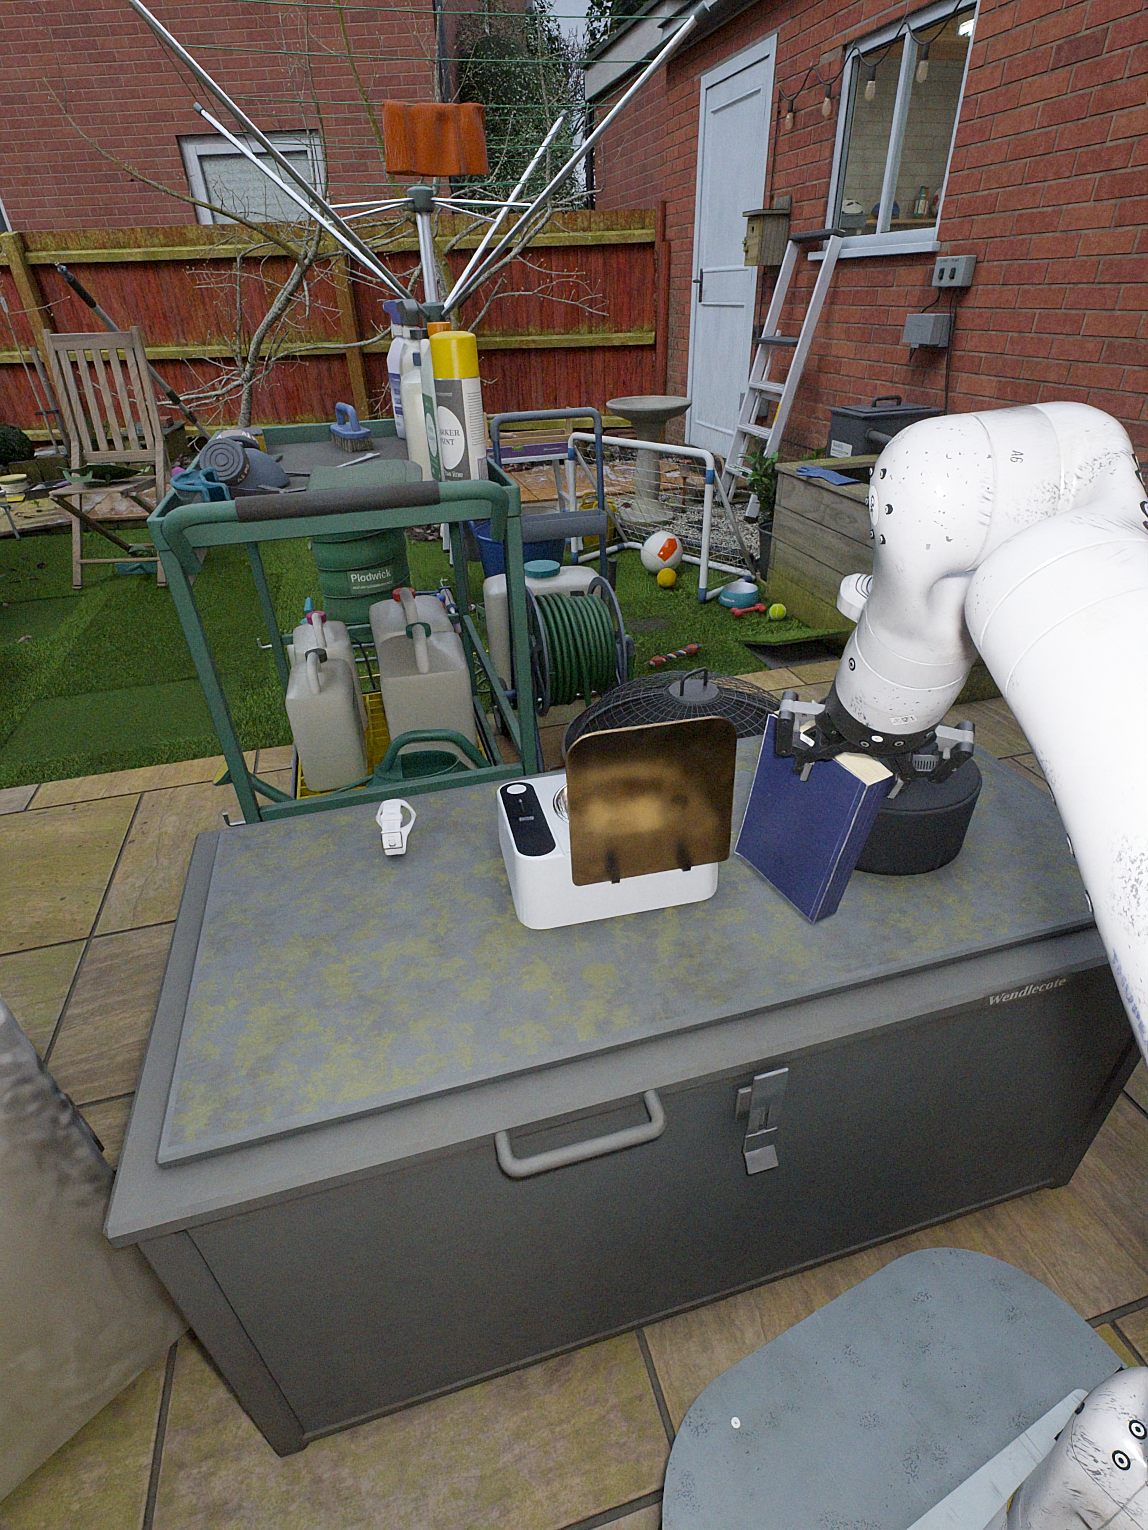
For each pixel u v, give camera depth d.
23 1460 0.856
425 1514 0.863
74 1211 0.800
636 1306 0.966
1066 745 0.247
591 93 6.266
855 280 3.577
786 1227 0.968
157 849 1.924
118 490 3.454
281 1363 0.802
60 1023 1.473
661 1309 0.991
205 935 0.856
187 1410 0.950
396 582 2.972
